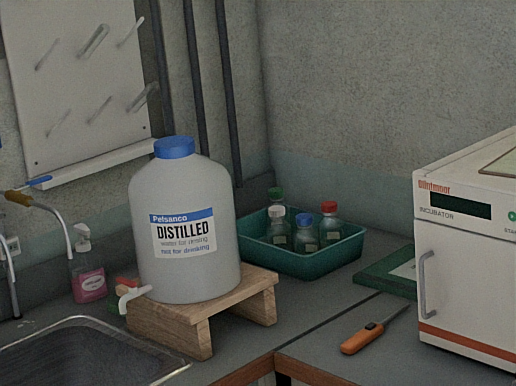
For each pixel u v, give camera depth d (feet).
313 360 6.775
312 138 8.975
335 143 8.795
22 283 7.825
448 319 6.528
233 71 8.952
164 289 6.915
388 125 8.313
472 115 7.701
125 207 8.426
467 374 6.441
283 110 9.130
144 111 8.314
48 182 7.653
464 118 7.761
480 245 6.170
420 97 7.998
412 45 7.904
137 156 8.164
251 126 9.214
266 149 9.391
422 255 6.402
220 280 6.941
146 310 7.184
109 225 8.350
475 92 7.621
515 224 5.951
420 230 6.472
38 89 7.624
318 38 8.575
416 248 6.541
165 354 7.028
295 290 7.769
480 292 6.278
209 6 8.642
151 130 8.464
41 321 7.694
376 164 8.531
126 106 8.186
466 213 6.178
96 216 8.247
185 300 6.906
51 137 7.772
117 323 7.543
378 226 8.726
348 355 6.793
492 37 7.379
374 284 7.653
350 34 8.314
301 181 9.237
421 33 7.810
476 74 7.568
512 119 7.463
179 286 6.873
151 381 6.712
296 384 7.053
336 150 8.811
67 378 7.667
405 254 8.040
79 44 7.792
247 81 9.083
